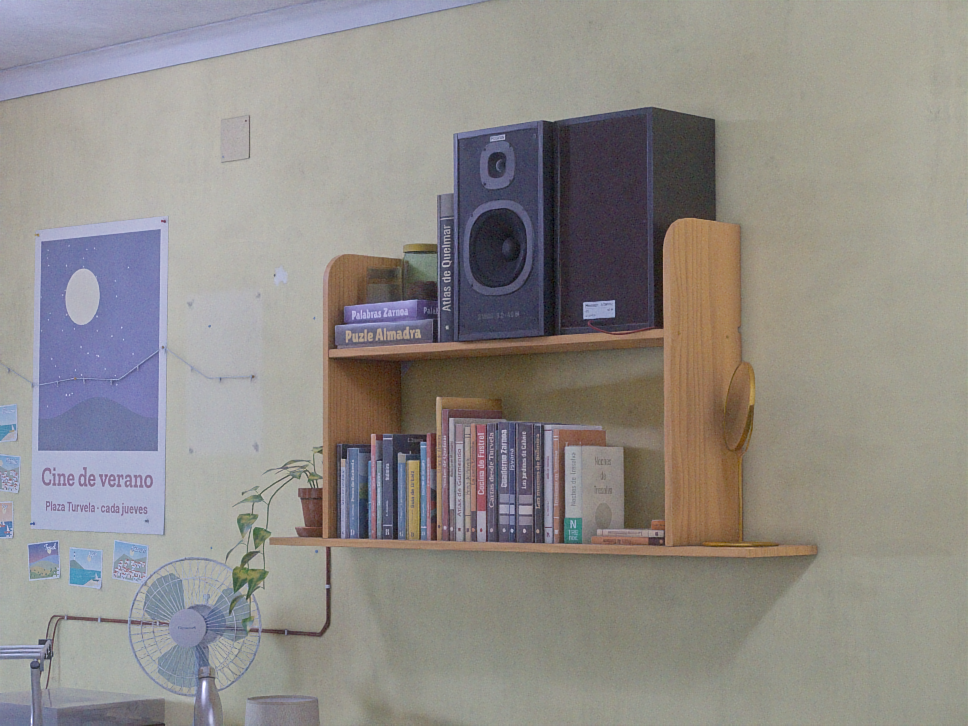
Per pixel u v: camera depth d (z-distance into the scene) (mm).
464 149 4694
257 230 5515
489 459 4646
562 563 4787
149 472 5773
